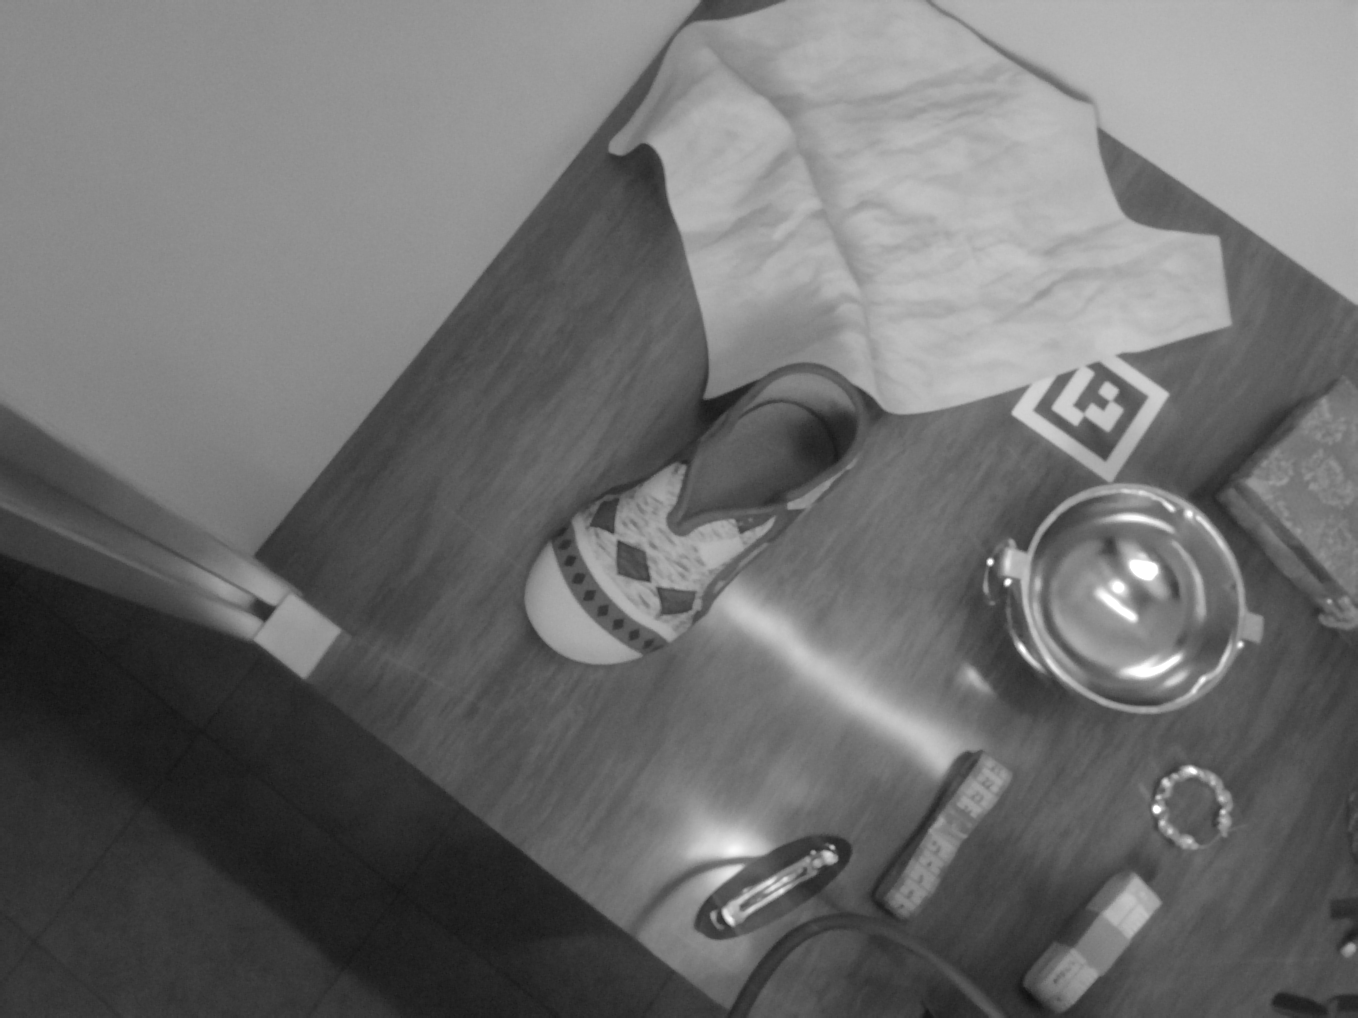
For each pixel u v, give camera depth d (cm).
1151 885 64.4
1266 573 68.3
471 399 71.2
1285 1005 57.5
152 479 50.4
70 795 135.2
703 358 71.6
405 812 134.4
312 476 69.2
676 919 64.3
